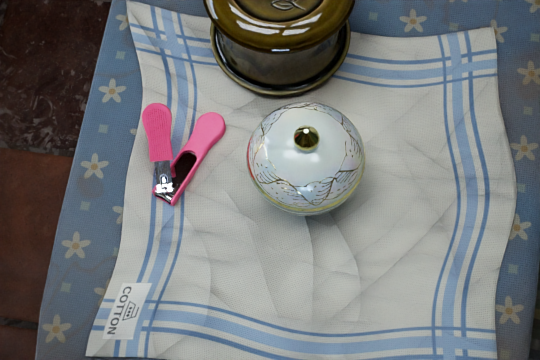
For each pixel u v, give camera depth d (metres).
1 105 1.880
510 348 0.834
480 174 0.882
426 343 0.836
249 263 0.861
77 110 1.874
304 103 0.839
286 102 0.907
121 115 0.907
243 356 0.835
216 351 0.836
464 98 0.904
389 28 0.929
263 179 0.823
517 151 0.889
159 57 0.921
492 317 0.842
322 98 0.908
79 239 0.871
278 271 0.858
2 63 1.908
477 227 0.866
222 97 0.910
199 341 0.840
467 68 0.914
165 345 0.840
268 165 0.818
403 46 0.922
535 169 0.884
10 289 1.769
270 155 0.818
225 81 0.914
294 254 0.862
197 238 0.869
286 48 0.831
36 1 1.948
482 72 0.912
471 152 0.889
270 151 0.818
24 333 1.744
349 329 0.841
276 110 0.841
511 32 0.925
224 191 0.881
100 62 0.927
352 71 0.916
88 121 0.908
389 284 0.853
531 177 0.881
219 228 0.870
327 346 0.837
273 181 0.817
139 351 0.838
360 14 0.934
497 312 0.844
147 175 0.887
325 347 0.836
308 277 0.856
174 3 0.942
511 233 0.865
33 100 1.882
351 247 0.863
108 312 0.849
